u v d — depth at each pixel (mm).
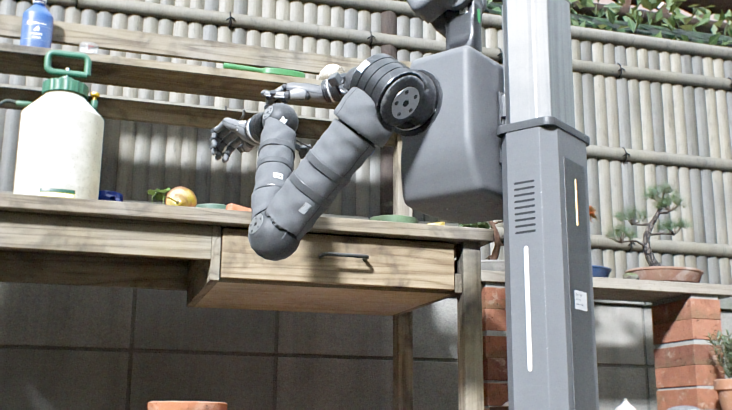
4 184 2578
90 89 2713
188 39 2594
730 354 2506
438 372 2788
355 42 2990
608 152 3149
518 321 1558
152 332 2575
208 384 2588
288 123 1870
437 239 2133
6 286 2494
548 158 1595
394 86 1578
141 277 2398
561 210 1577
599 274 2637
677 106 3295
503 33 1744
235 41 2871
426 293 2143
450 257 2142
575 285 1575
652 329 2823
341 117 1609
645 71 3268
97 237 1929
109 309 2556
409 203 1713
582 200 1645
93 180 2119
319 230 2048
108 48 2527
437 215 1797
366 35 2985
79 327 2523
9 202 1862
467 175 1622
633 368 2979
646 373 2992
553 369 1510
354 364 2720
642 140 3226
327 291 2125
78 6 2747
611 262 3075
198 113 2546
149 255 1952
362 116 1594
